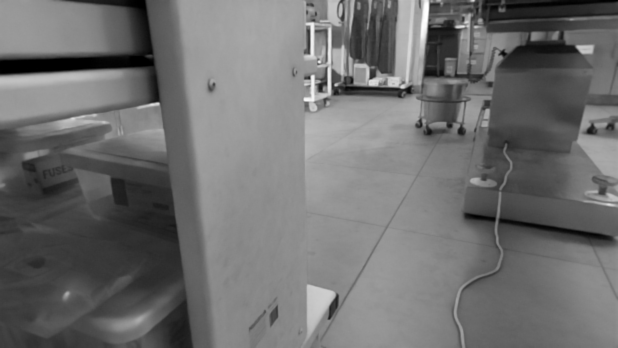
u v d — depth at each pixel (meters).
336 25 5.025
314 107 3.577
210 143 0.309
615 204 1.179
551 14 1.420
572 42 3.644
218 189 0.327
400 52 4.785
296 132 0.449
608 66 3.586
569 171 1.481
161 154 0.447
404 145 2.374
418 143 2.417
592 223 1.210
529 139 1.772
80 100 0.239
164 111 0.291
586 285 0.994
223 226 0.340
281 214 0.441
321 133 2.728
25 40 0.214
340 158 2.121
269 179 0.405
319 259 1.125
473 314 0.891
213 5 0.292
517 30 1.477
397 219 1.375
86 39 0.245
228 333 0.370
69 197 0.576
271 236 0.425
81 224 0.488
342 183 1.738
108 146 0.486
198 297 0.339
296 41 0.420
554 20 1.356
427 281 1.015
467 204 1.356
